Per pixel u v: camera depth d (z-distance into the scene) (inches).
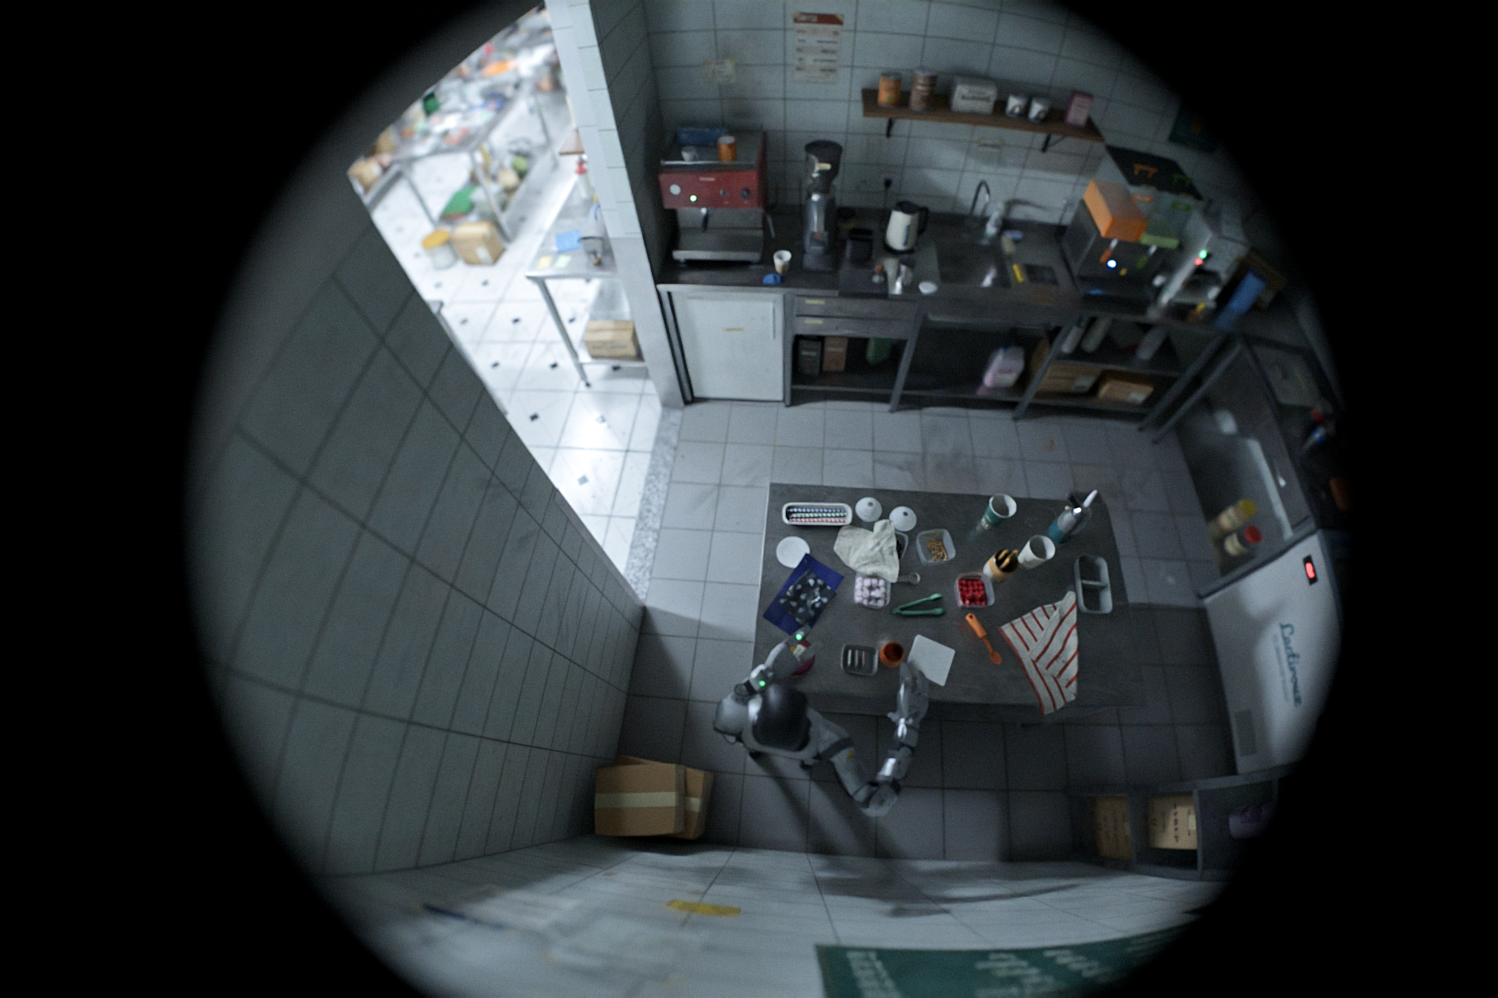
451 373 41.66
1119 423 122.94
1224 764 85.18
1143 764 86.65
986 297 93.56
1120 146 84.64
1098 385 118.57
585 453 122.16
